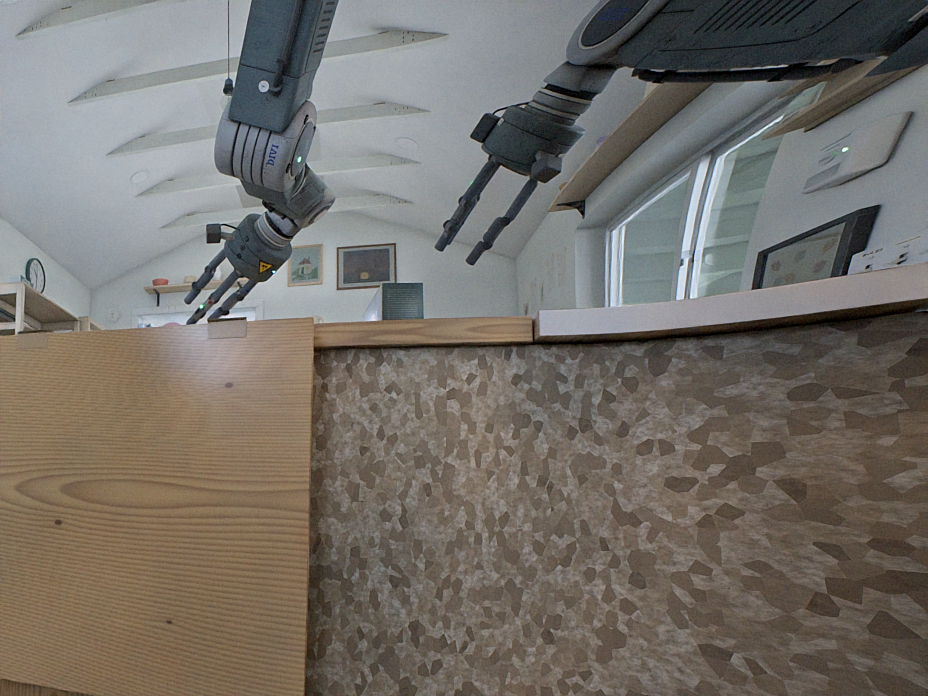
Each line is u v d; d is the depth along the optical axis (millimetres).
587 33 771
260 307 5300
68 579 1028
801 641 766
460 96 3128
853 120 2087
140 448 1005
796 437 775
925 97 1984
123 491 1008
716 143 2688
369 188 4572
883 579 757
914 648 753
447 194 4137
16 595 1060
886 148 1982
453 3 2637
